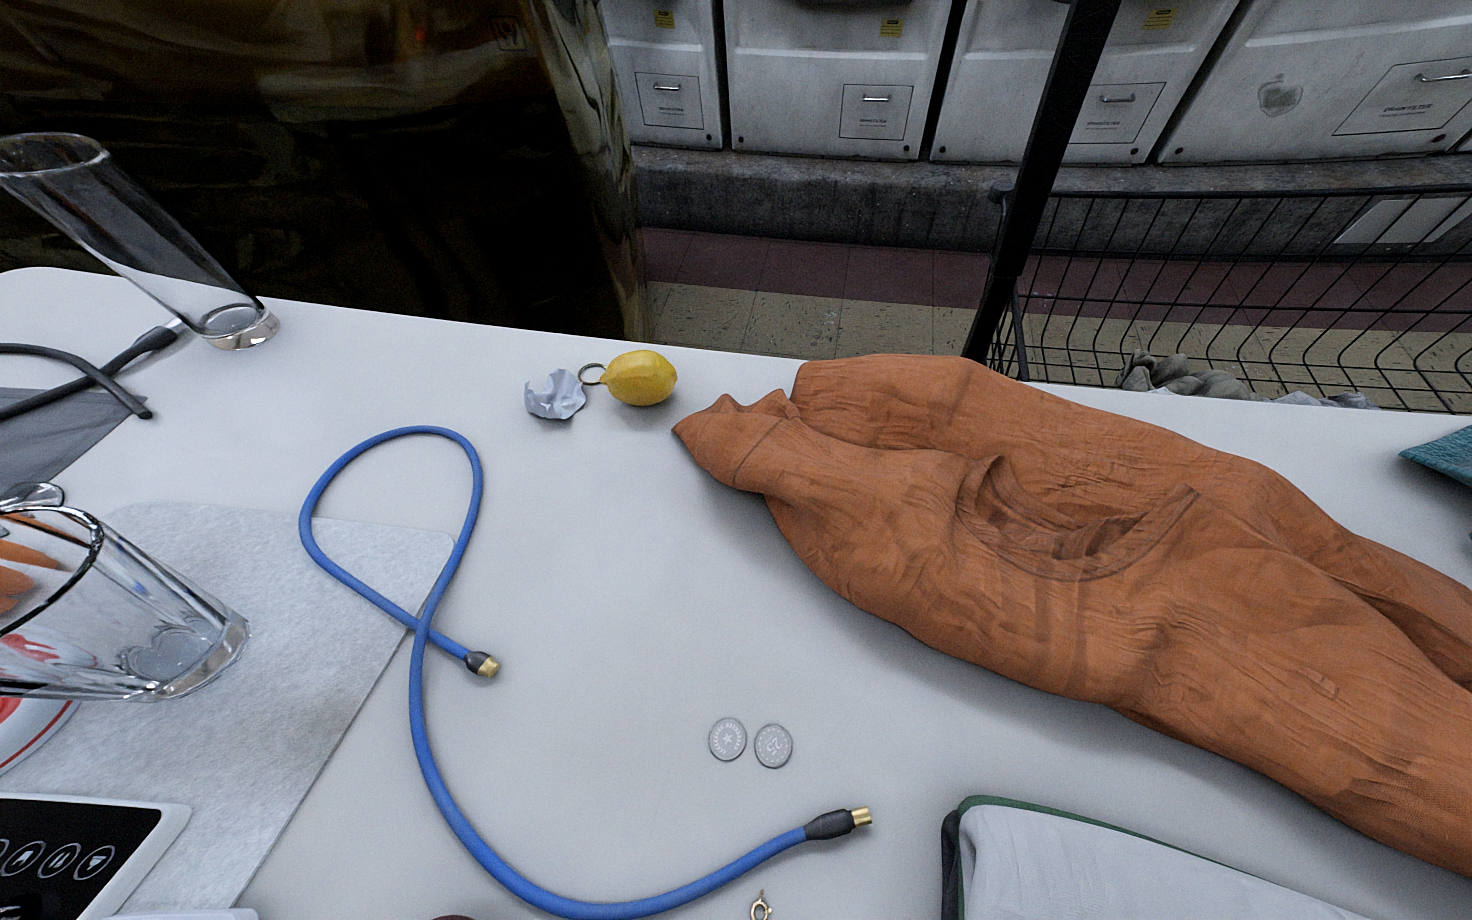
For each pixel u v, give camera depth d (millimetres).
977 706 388
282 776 376
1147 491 440
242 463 523
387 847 354
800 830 342
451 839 354
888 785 362
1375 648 361
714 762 371
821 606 430
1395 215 1008
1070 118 684
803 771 367
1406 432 519
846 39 1801
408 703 399
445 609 437
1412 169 1847
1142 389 1058
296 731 390
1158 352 1783
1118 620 378
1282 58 1715
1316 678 358
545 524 478
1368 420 527
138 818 356
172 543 475
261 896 347
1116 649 363
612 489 498
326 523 482
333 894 344
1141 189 1885
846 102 1919
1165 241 1997
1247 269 1999
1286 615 375
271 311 645
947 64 1956
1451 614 397
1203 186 1870
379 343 615
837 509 402
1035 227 787
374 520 485
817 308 1953
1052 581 397
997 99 1851
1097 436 468
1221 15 1657
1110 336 1832
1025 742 376
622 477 505
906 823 351
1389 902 340
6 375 588
